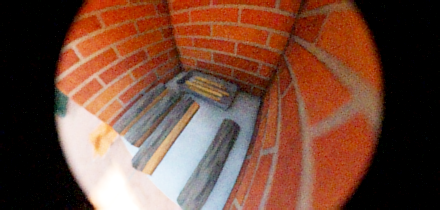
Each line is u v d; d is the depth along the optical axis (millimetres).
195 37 408
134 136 251
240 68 419
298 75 130
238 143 310
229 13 265
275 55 296
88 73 152
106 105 244
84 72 137
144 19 265
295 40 178
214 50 417
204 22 332
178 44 487
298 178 52
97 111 208
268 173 104
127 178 208
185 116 357
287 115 133
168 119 307
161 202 182
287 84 173
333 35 51
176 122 323
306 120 82
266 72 365
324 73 66
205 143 309
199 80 544
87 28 99
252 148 249
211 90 468
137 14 227
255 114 400
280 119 158
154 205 169
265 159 136
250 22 258
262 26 252
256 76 406
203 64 514
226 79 512
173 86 528
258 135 250
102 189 134
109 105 257
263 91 442
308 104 84
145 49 342
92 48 139
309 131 71
